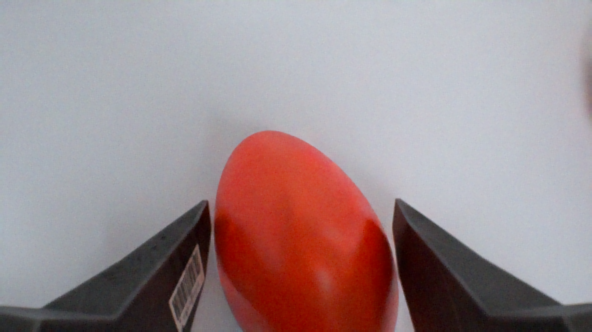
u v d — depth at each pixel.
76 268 0.144
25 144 0.151
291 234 0.107
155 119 0.158
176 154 0.157
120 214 0.150
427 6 0.181
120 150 0.155
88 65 0.160
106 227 0.149
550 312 0.058
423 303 0.100
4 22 0.159
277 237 0.107
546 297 0.073
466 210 0.164
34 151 0.151
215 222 0.123
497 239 0.163
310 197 0.112
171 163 0.156
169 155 0.156
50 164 0.150
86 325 0.061
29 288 0.140
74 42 0.161
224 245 0.116
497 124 0.173
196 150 0.158
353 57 0.172
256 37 0.169
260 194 0.114
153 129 0.158
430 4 0.181
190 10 0.169
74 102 0.156
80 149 0.153
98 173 0.152
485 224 0.164
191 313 0.108
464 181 0.166
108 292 0.078
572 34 0.189
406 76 0.173
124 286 0.081
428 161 0.166
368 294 0.107
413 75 0.173
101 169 0.152
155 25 0.166
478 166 0.168
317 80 0.168
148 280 0.084
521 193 0.168
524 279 0.161
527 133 0.174
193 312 0.109
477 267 0.086
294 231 0.107
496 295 0.076
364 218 0.116
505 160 0.170
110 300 0.076
